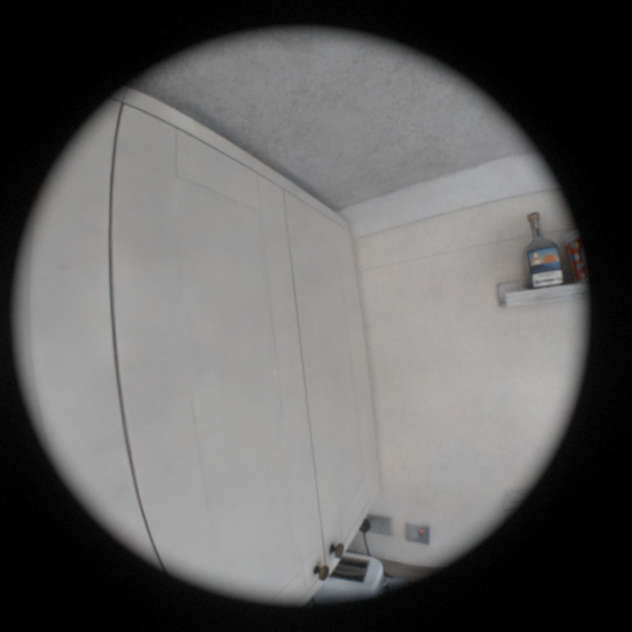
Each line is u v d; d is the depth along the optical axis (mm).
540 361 615
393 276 844
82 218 240
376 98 401
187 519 292
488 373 692
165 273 319
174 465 293
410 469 818
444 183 695
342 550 551
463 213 718
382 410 873
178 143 350
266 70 329
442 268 759
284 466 467
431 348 782
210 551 307
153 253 307
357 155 567
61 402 207
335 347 705
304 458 516
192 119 375
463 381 731
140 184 298
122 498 235
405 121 461
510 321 659
